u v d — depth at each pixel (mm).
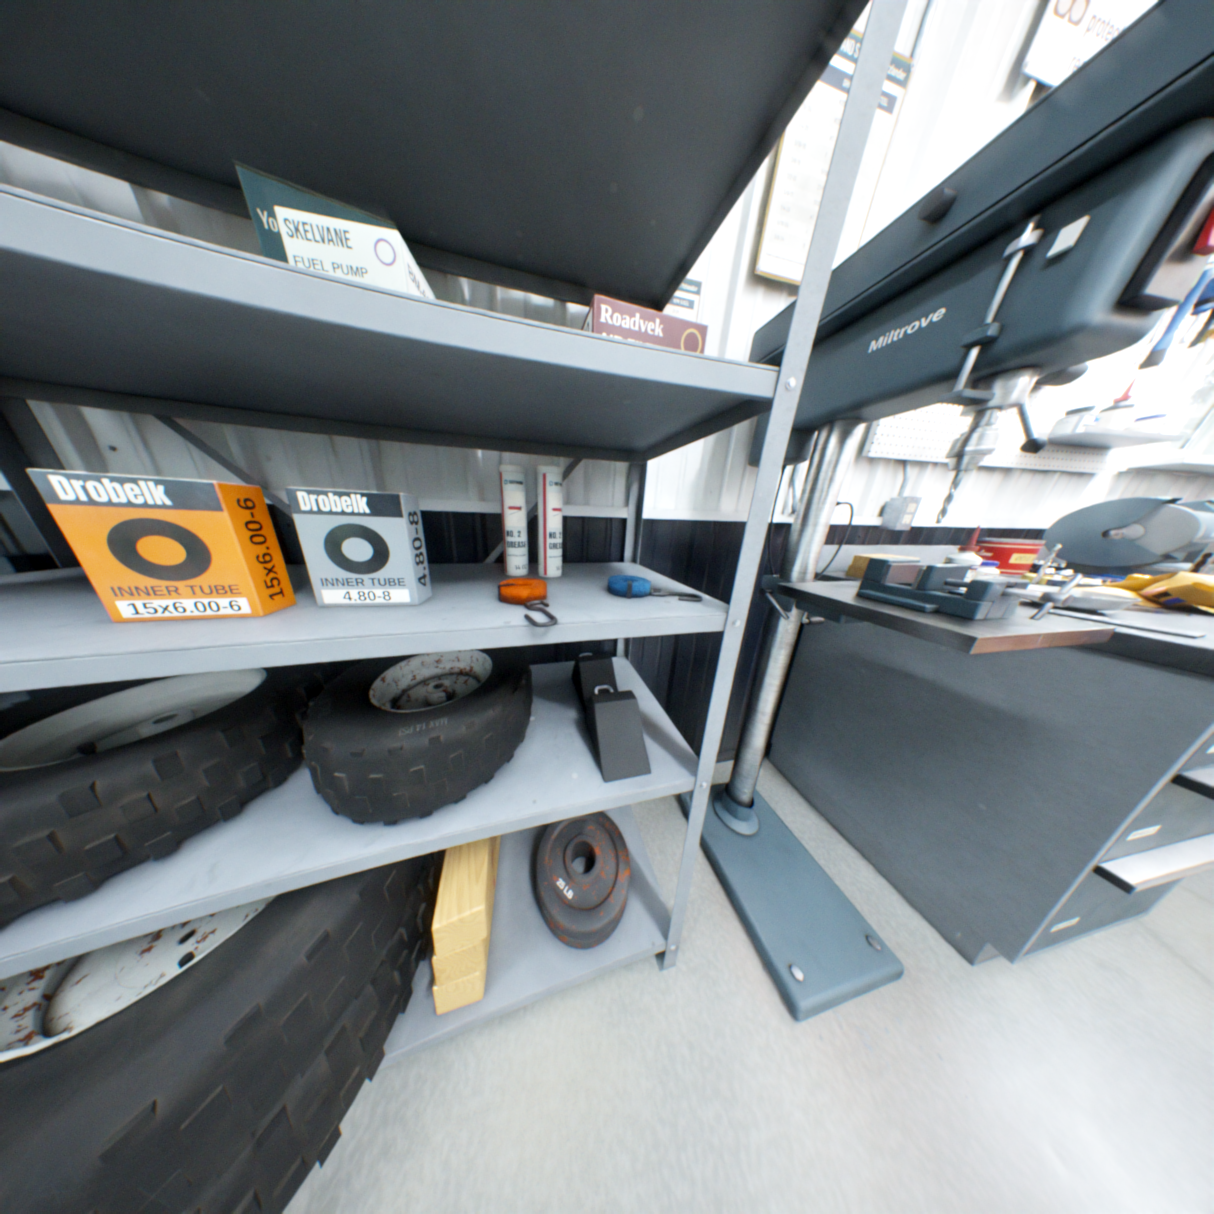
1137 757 522
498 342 254
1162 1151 561
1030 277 365
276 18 316
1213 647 468
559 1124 519
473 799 456
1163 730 502
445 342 246
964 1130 547
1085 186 340
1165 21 294
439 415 509
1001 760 647
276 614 349
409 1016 554
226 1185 358
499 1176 486
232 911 464
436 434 615
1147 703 511
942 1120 551
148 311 279
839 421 590
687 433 540
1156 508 948
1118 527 994
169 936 443
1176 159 305
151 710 507
